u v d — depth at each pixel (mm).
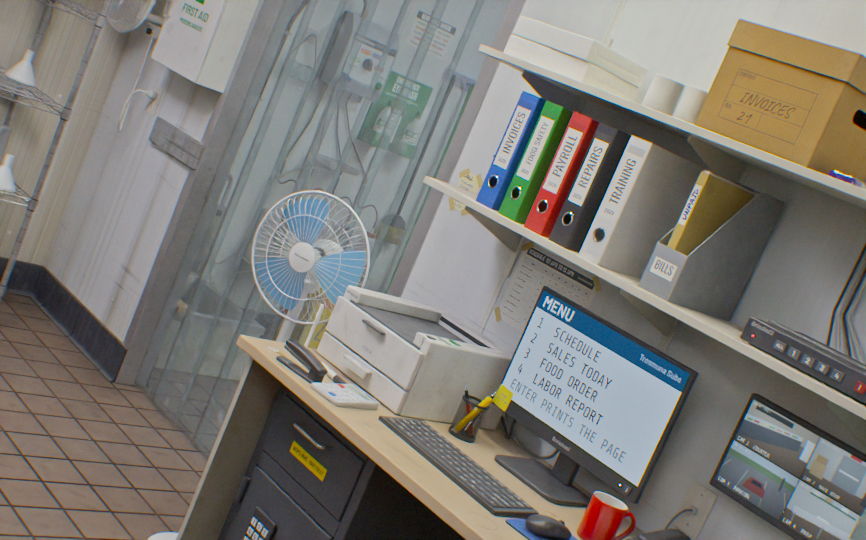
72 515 3371
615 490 2664
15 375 4191
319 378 2794
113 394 4412
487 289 3280
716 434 2704
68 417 4034
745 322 2705
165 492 3779
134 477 3789
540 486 2726
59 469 3619
